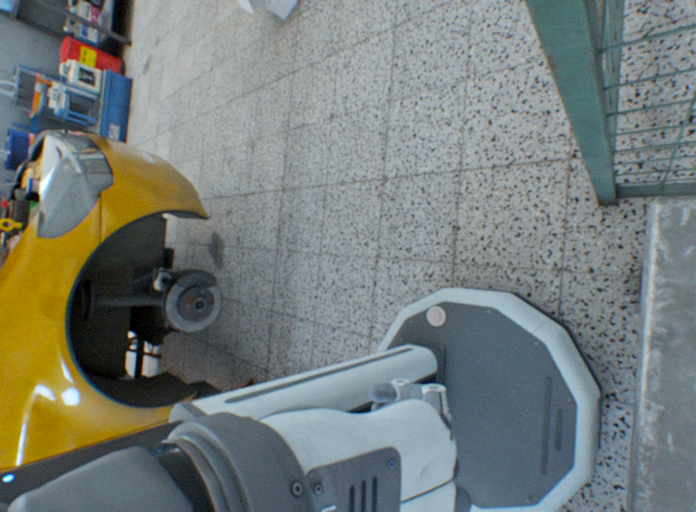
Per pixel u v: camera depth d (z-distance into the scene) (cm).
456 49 111.9
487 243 101.2
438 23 117.0
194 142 236.3
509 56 100.5
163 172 125.2
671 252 13.4
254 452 9.4
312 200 152.6
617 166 81.9
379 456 12.3
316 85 156.4
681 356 13.0
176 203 119.8
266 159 178.0
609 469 78.8
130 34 359.9
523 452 69.5
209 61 230.7
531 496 68.0
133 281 127.8
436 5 118.0
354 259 134.3
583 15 23.6
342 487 11.1
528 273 93.3
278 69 177.0
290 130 166.6
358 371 62.2
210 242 210.8
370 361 69.0
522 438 69.8
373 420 13.4
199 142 231.2
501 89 101.4
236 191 195.1
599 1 38.3
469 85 108.1
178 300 127.8
